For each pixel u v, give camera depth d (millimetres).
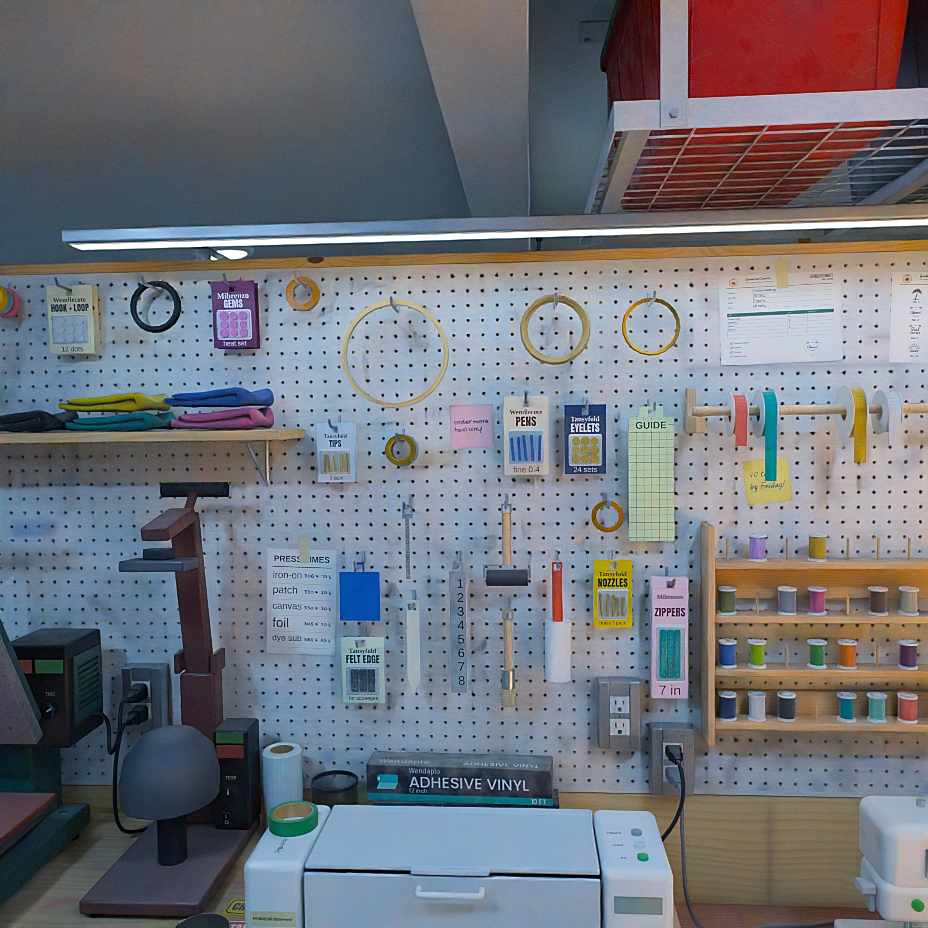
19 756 1437
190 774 1304
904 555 1474
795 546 1486
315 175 2140
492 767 1466
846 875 1512
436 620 1537
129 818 1572
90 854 1444
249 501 1549
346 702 1528
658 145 1321
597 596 1484
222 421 1399
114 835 1508
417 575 1535
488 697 1539
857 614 1439
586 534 1510
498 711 1539
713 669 1444
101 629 1582
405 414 1520
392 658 1547
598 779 1533
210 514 1555
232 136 1810
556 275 1488
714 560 1434
